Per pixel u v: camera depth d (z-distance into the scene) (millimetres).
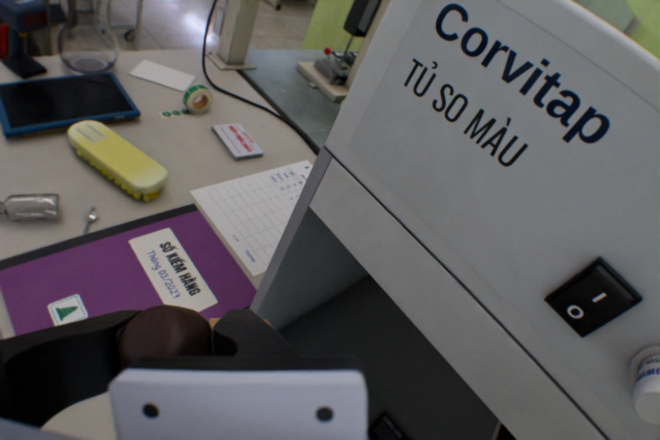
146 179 593
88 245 511
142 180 589
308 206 284
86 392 108
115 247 525
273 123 915
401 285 238
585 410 170
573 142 145
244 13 939
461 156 183
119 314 128
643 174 129
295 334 535
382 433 475
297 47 3413
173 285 518
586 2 826
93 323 117
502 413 208
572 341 167
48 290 448
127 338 110
